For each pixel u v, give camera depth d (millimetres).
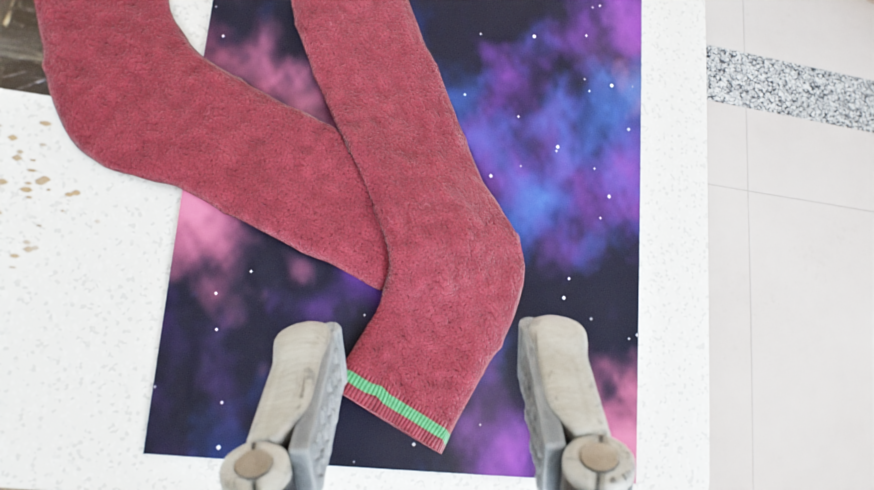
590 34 518
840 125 1529
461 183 461
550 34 510
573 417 130
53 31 425
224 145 432
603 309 479
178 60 438
